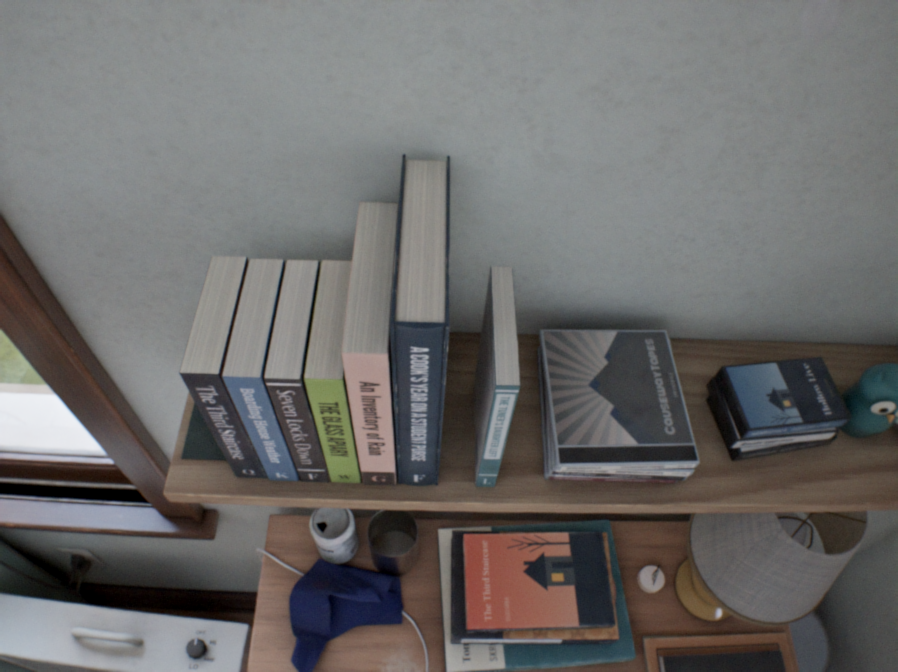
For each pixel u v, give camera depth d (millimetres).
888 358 695
